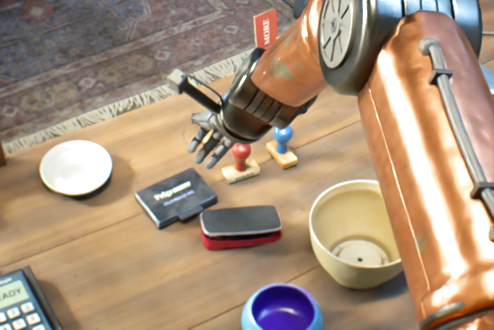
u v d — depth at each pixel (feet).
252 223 3.632
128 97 8.826
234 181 4.004
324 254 3.320
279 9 10.598
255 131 2.735
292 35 2.197
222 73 9.371
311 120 4.485
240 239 3.648
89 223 3.665
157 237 3.652
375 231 3.730
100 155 3.999
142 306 3.296
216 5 10.540
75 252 3.499
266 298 3.332
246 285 3.472
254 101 2.567
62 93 8.749
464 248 1.225
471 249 1.217
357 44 1.624
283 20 10.395
